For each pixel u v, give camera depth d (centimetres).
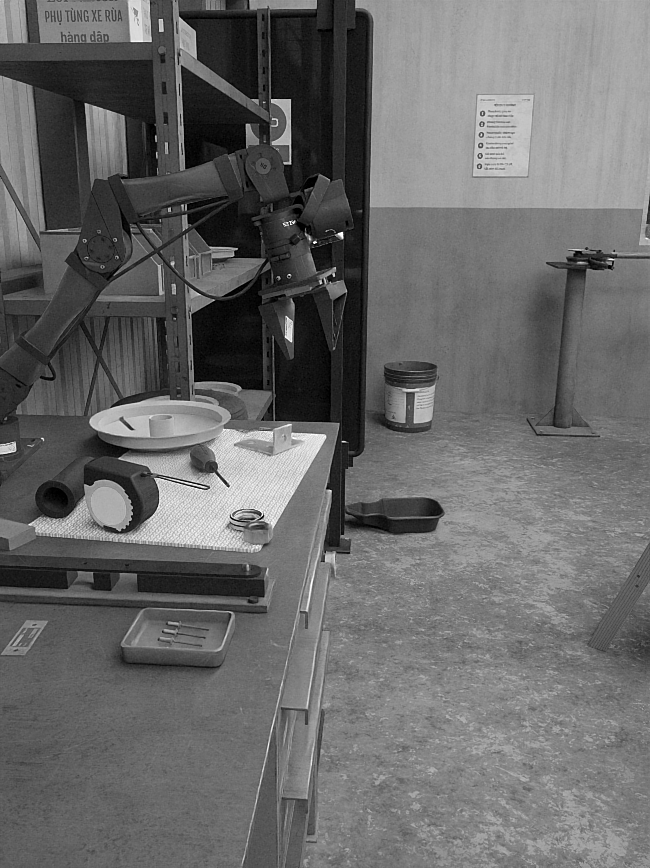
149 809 52.5
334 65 246.9
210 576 78.8
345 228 113.6
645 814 167.1
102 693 64.8
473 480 366.2
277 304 117.2
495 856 156.2
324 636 140.2
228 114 226.1
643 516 325.2
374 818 165.6
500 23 422.1
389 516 322.7
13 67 146.9
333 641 232.0
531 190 444.6
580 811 167.8
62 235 159.0
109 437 123.2
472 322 468.1
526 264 456.2
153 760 57.1
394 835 161.2
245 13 249.5
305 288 112.7
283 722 101.9
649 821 165.2
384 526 308.7
